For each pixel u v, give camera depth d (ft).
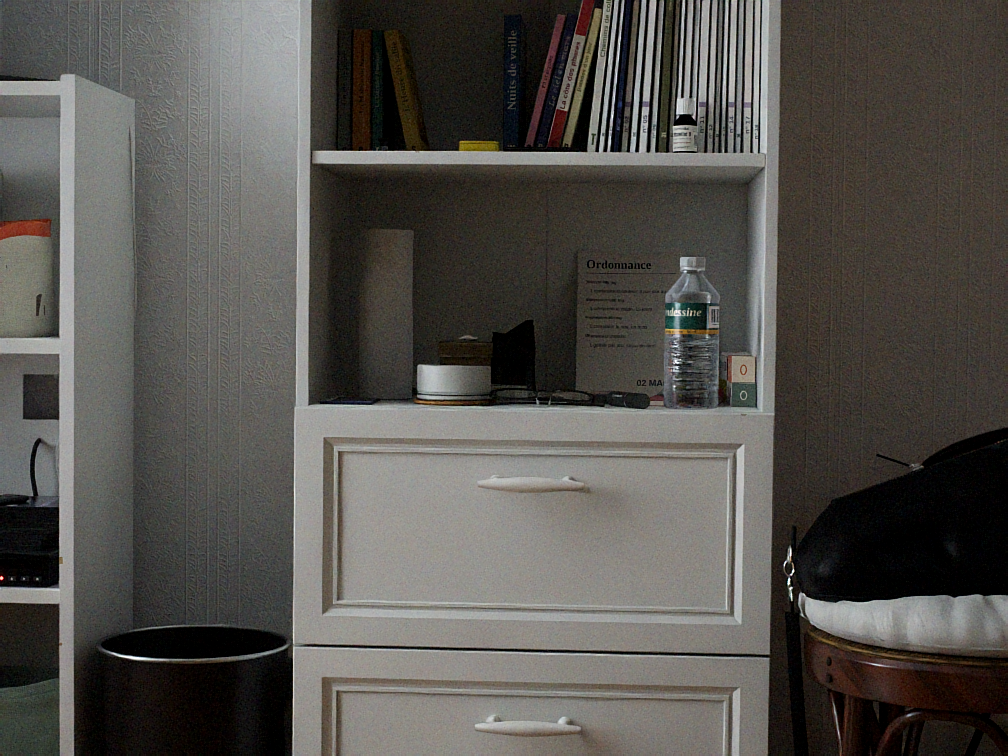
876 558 6.776
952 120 8.266
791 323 8.347
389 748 7.337
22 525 7.763
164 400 8.551
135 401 8.560
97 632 7.888
